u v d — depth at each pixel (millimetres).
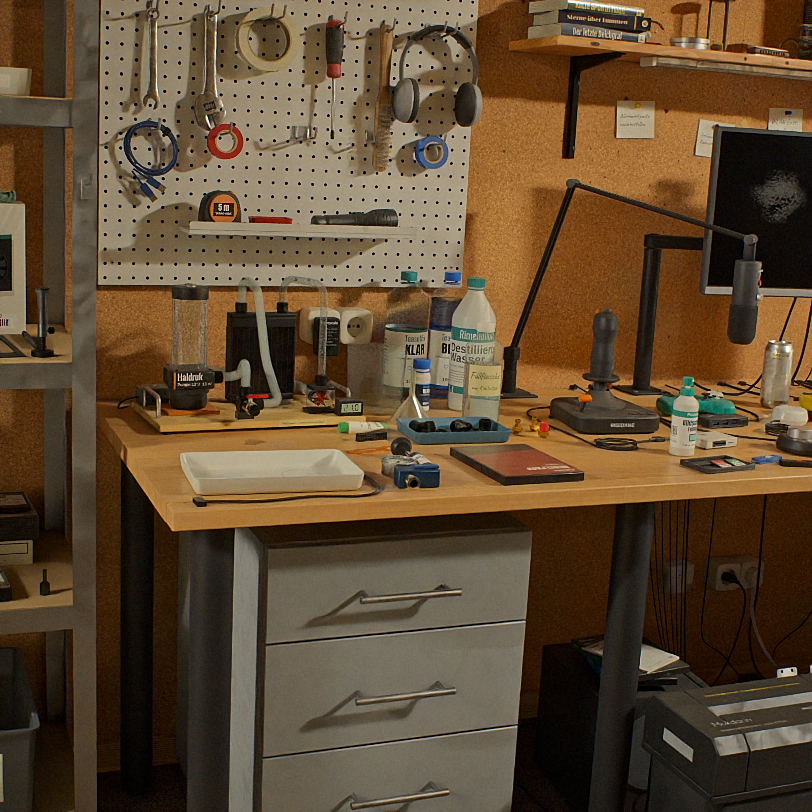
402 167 2409
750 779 1878
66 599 1960
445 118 2421
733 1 2548
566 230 2591
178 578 2347
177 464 1860
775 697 2015
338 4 2299
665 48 2364
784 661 3024
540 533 2717
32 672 2368
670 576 2704
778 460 2076
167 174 2250
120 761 2361
